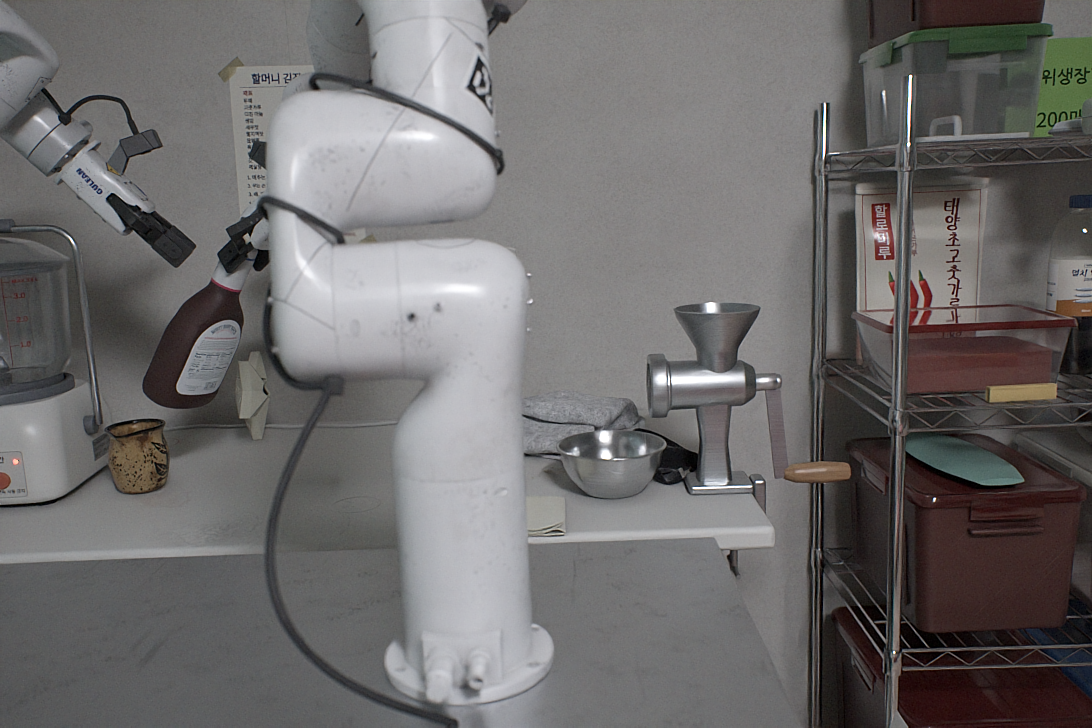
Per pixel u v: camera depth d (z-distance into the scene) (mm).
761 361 1656
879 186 1507
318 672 710
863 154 1469
